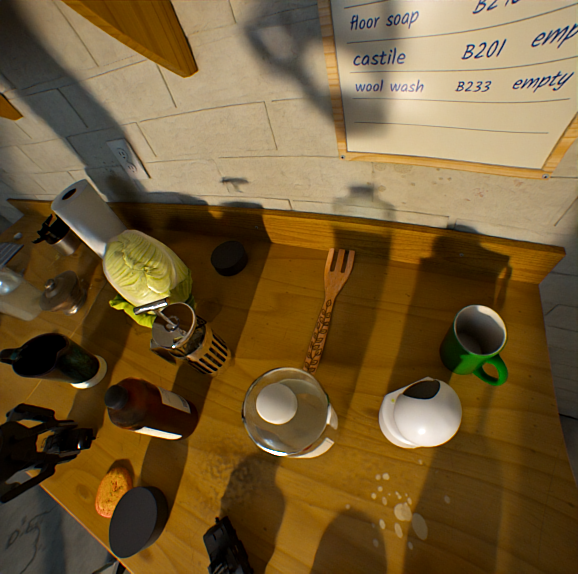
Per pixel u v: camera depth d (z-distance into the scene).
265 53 0.327
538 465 0.308
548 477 0.300
